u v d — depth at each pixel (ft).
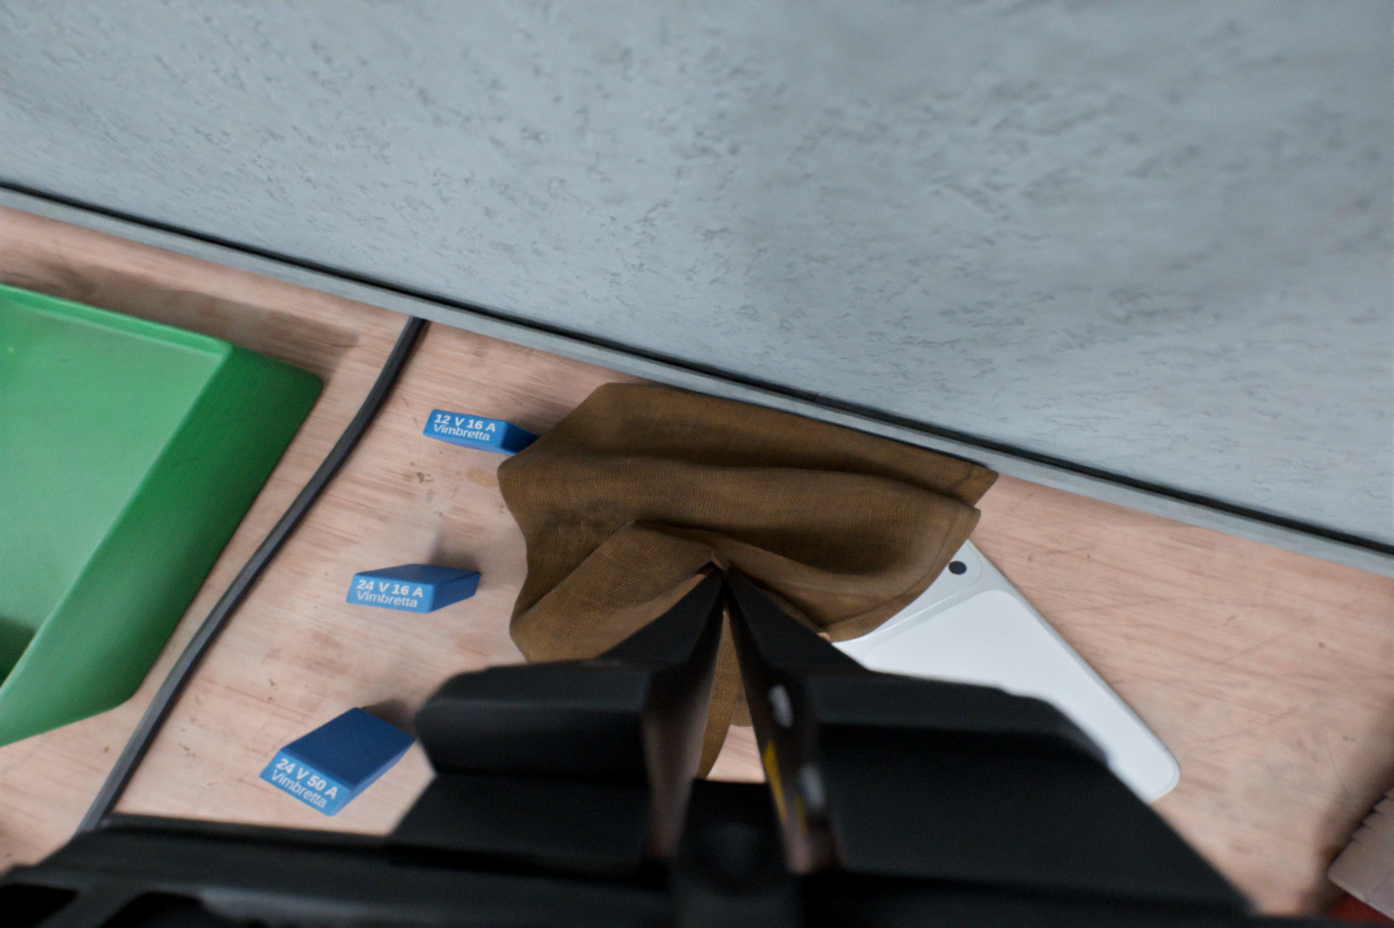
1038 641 0.427
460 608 0.480
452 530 0.496
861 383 0.435
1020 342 0.292
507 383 0.526
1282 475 0.371
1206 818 0.421
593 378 0.523
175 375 0.528
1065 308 0.248
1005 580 0.439
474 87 0.215
